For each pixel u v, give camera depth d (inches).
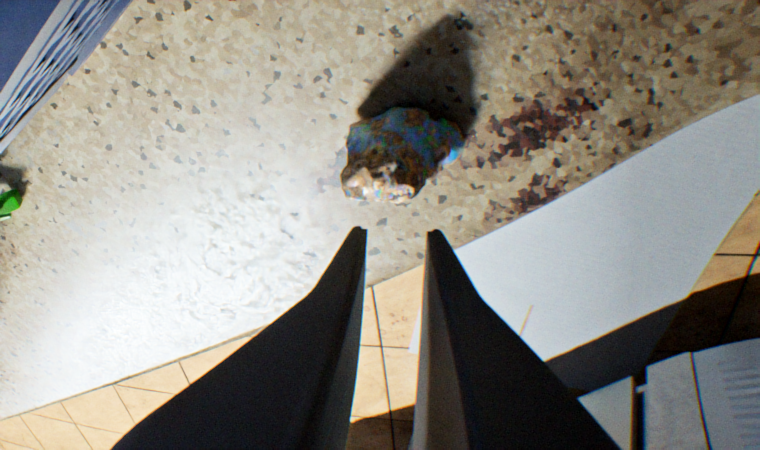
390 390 65.66
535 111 6.78
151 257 11.65
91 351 14.52
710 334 40.65
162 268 11.71
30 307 14.49
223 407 2.99
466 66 6.95
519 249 47.49
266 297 10.99
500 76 6.78
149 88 9.38
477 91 7.07
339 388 3.48
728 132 31.36
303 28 7.72
